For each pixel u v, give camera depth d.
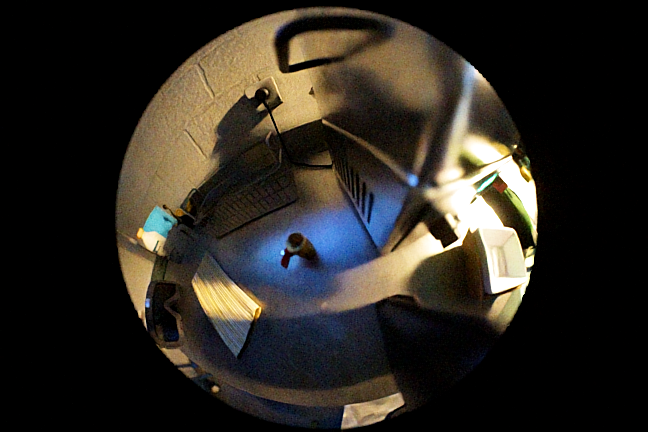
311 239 0.179
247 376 0.061
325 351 0.089
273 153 0.162
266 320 0.120
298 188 0.256
